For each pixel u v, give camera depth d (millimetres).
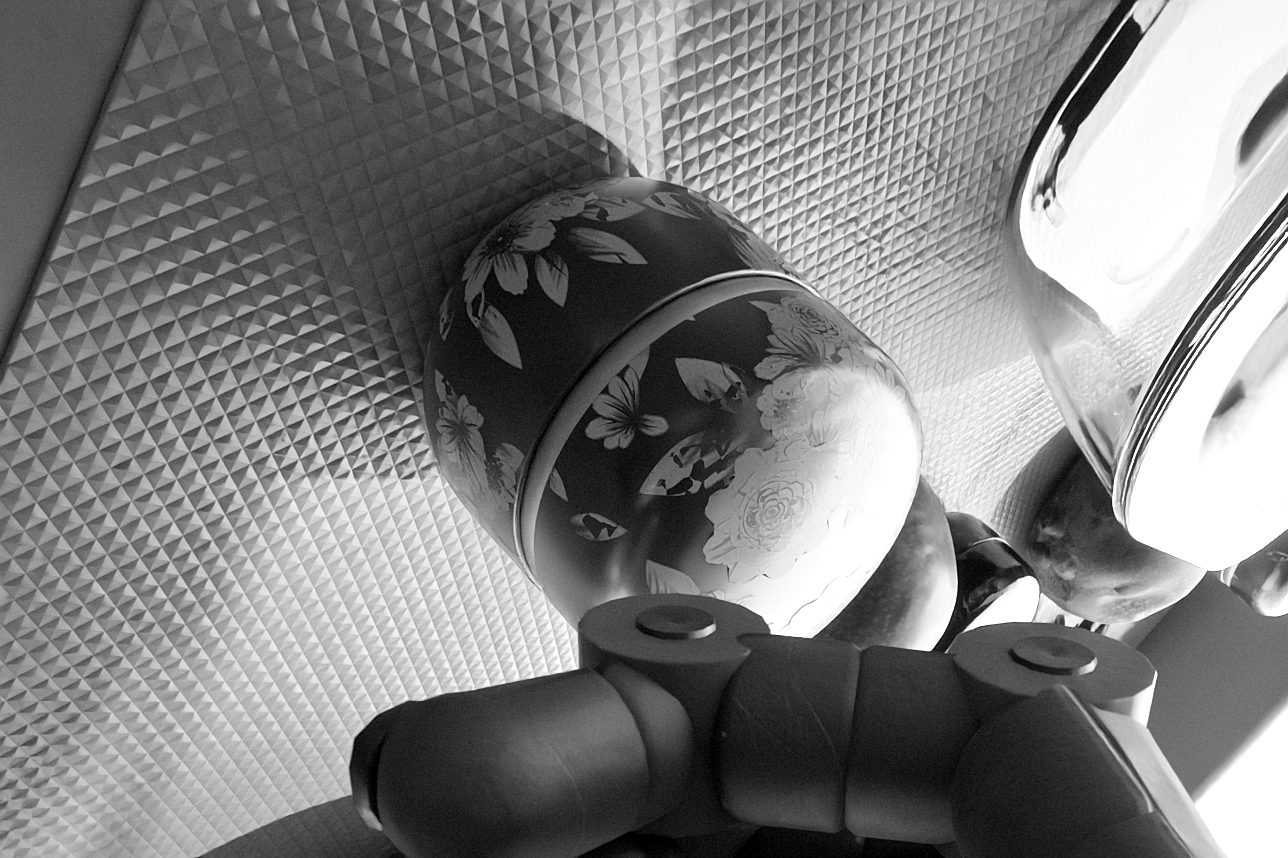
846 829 110
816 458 229
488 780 82
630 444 219
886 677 94
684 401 218
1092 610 563
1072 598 557
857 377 231
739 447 219
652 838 105
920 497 338
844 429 231
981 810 87
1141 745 89
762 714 94
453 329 236
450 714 83
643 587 229
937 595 341
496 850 84
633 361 221
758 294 230
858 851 109
